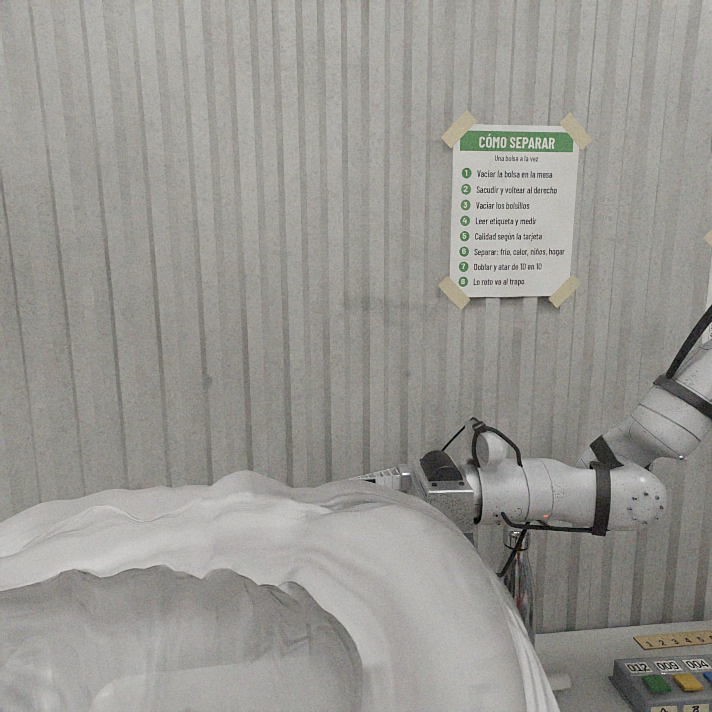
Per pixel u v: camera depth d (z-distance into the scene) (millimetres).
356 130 800
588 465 590
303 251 811
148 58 737
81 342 789
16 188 743
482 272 848
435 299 861
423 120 798
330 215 804
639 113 853
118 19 736
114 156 752
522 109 827
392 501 464
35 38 717
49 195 761
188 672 474
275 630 466
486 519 542
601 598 1000
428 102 800
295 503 514
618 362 922
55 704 449
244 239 794
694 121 853
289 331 826
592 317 893
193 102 753
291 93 768
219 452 845
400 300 854
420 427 882
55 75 726
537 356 902
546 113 820
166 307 796
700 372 538
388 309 853
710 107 866
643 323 902
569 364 898
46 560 447
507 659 279
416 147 803
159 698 468
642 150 856
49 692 451
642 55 837
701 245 902
